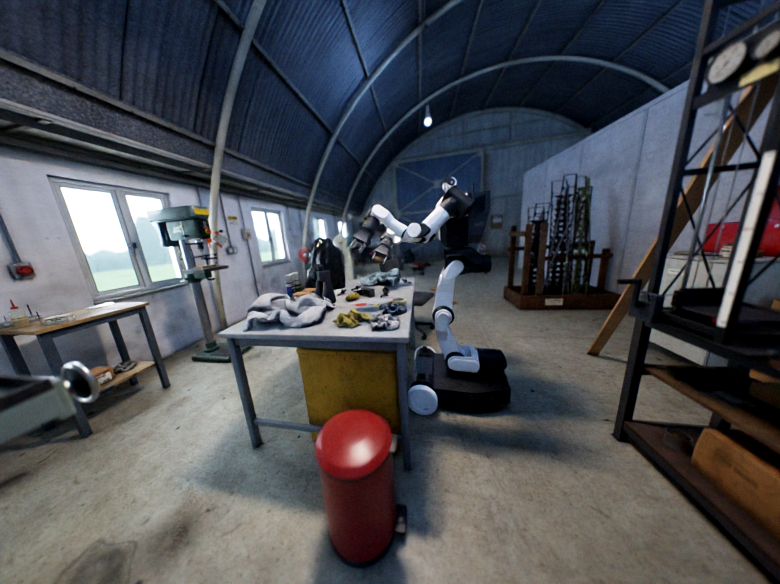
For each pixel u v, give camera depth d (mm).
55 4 1369
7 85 1330
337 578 785
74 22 1454
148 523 989
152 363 1925
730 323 704
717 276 1450
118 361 2157
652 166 2490
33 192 1710
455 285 4774
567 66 5706
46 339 1348
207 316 2458
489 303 3479
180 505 1050
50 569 867
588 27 4693
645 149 2561
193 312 2879
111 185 2179
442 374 1589
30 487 1191
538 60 5448
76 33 1477
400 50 4001
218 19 2079
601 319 2621
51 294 1779
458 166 8325
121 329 2186
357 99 4296
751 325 826
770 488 709
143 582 812
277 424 1246
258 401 1708
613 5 4203
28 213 1685
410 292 1633
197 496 1082
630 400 1127
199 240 2220
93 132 1701
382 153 7624
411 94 5816
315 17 2778
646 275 1359
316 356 1140
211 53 2179
